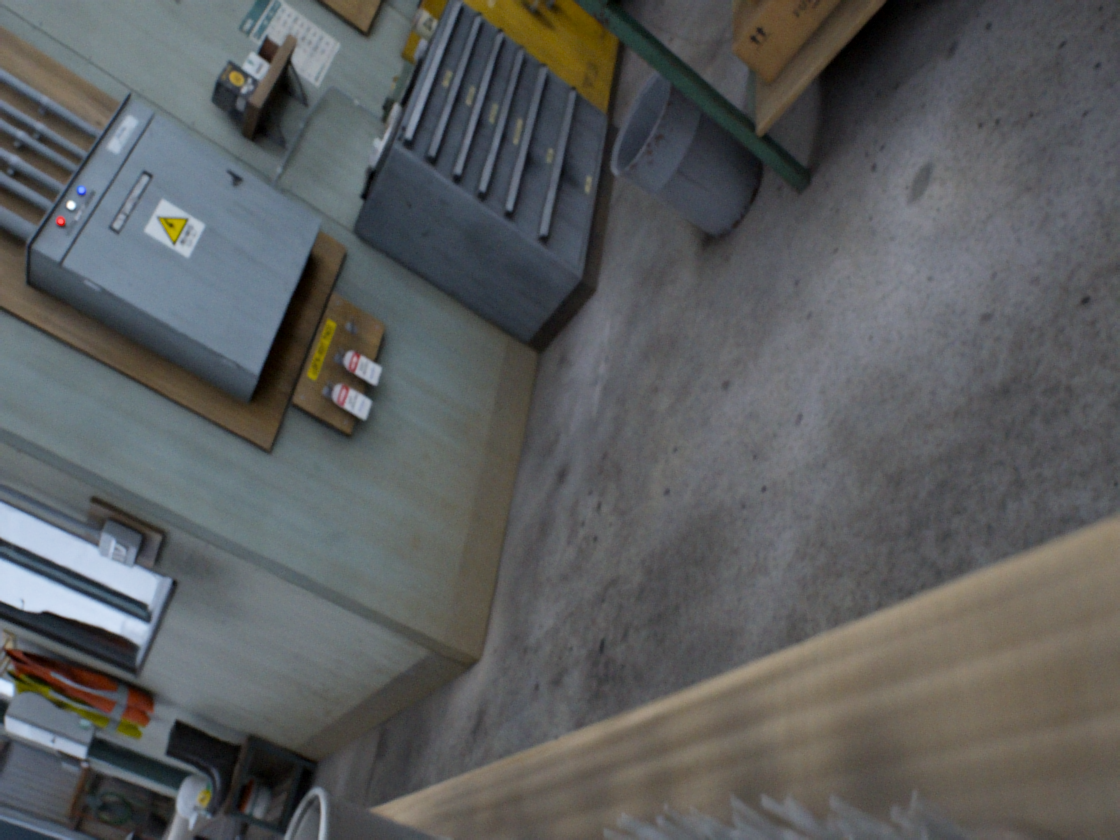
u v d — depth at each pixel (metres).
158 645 3.392
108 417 2.397
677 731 0.305
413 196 2.962
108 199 2.454
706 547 1.830
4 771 10.076
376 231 3.126
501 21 3.605
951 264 1.462
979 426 1.273
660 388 2.333
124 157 2.536
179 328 2.428
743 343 2.015
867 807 0.218
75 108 2.688
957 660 0.211
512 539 2.946
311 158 3.192
